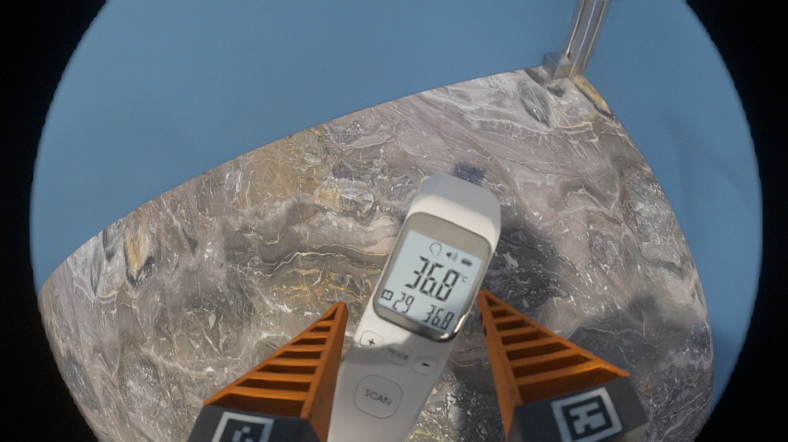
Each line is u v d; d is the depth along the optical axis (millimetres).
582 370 89
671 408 295
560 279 392
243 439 76
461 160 462
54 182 290
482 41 447
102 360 369
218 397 93
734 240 261
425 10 371
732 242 267
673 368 321
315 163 475
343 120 501
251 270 421
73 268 441
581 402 76
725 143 241
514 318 124
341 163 472
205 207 462
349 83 449
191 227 451
